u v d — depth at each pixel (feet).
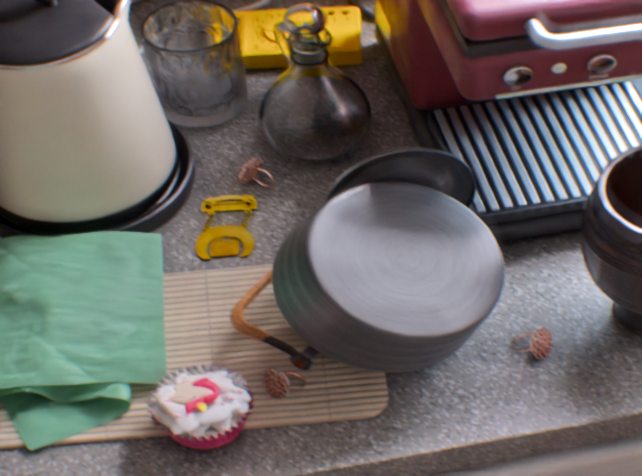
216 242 4.076
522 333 3.824
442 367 3.763
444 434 3.625
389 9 4.200
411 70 4.120
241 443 3.636
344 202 3.567
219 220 4.141
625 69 3.536
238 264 4.028
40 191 3.935
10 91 3.673
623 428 3.683
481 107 4.220
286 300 3.571
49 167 3.863
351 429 3.649
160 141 4.035
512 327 3.838
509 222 3.960
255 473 3.574
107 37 3.670
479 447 3.620
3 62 3.602
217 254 4.046
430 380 3.738
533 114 4.153
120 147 3.893
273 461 3.596
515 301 3.896
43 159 3.842
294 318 3.568
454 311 3.507
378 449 3.605
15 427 3.680
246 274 3.986
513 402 3.679
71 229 4.048
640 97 4.192
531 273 3.958
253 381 3.745
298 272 3.504
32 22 3.662
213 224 4.132
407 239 3.566
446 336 3.478
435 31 3.639
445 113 4.214
